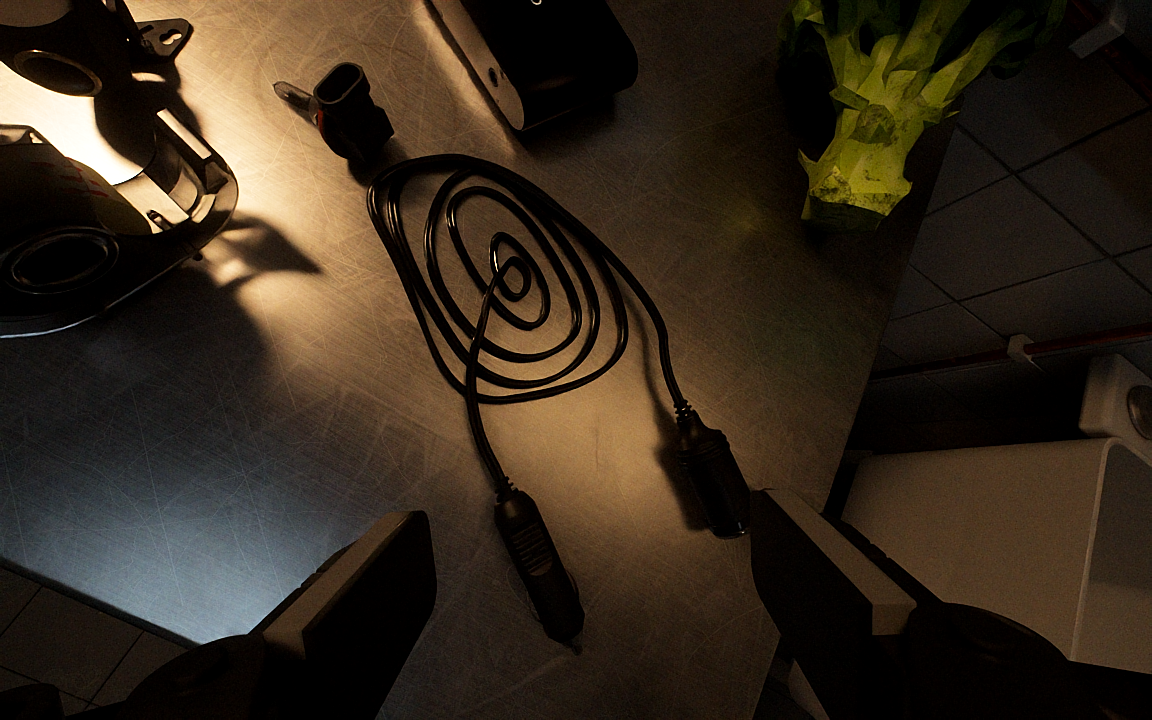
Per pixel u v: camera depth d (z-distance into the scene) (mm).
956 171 482
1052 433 763
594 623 218
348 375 205
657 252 262
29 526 166
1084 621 838
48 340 176
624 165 266
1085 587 473
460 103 243
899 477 739
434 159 227
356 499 198
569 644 198
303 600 62
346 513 196
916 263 605
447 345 220
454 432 214
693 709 224
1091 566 802
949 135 357
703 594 236
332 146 204
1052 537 516
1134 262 474
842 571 59
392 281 217
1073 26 329
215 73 210
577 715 209
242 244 201
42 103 189
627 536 229
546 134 254
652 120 277
